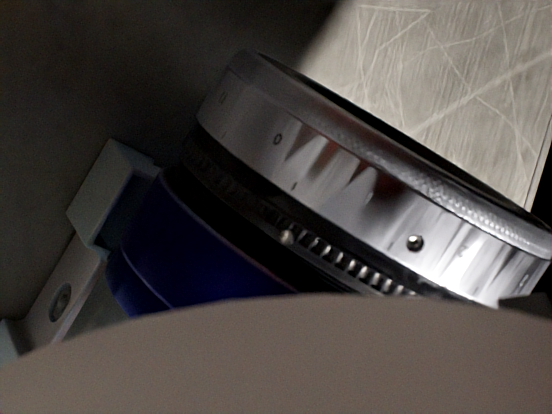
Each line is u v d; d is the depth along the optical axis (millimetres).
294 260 121
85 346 68
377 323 64
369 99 175
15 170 159
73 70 157
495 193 146
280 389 56
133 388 59
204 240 124
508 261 124
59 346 70
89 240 153
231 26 163
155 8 158
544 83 186
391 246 119
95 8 155
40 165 160
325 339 61
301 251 120
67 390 61
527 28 181
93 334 70
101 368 62
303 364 59
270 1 163
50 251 165
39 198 162
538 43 183
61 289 162
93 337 69
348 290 121
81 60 156
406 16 172
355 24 170
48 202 162
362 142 118
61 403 59
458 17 176
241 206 123
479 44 179
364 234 118
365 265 119
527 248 125
